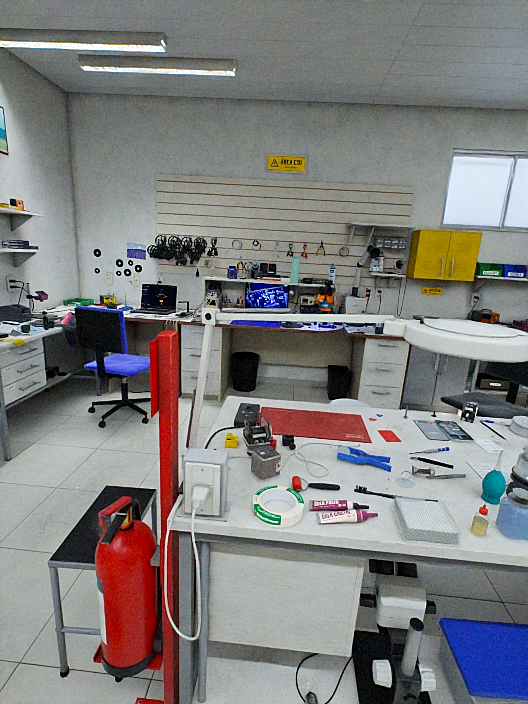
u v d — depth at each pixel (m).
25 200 3.106
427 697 1.026
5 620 1.383
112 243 3.856
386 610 1.009
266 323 3.404
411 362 3.437
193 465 0.783
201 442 2.753
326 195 3.574
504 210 3.548
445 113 3.347
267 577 0.898
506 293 3.700
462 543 0.794
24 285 3.169
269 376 4.101
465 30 2.243
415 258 3.470
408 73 2.792
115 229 3.818
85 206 3.782
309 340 3.887
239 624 0.941
